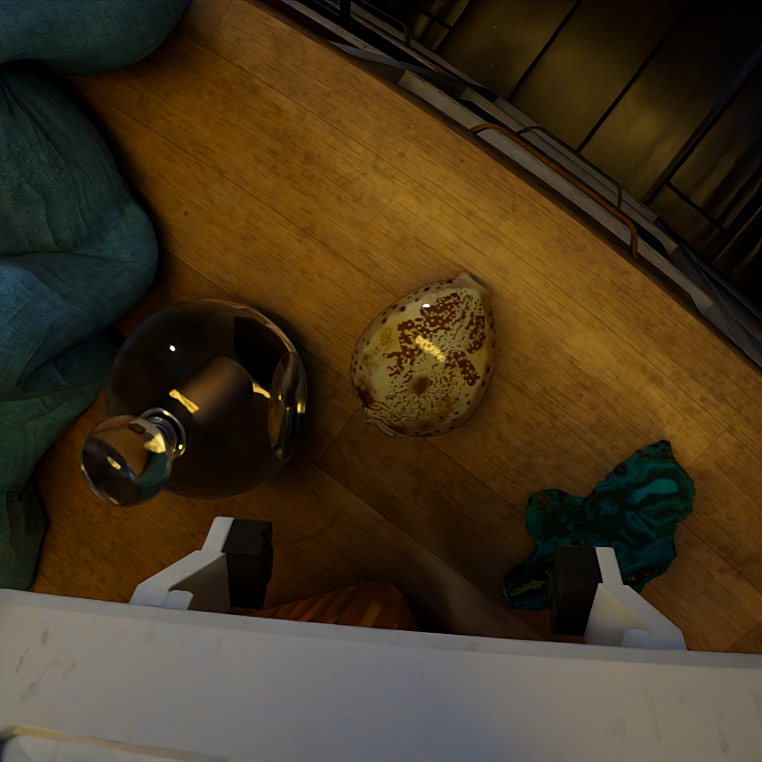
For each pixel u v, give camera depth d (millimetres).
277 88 284
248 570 199
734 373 276
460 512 343
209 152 305
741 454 288
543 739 137
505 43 1014
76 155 279
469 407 291
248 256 321
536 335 297
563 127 1045
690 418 290
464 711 143
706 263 890
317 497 364
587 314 286
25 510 398
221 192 312
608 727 138
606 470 312
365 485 353
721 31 900
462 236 289
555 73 1011
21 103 256
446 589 363
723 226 1029
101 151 289
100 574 433
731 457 290
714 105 953
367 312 316
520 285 290
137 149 314
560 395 305
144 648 157
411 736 138
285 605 383
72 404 377
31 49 232
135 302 315
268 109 289
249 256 321
